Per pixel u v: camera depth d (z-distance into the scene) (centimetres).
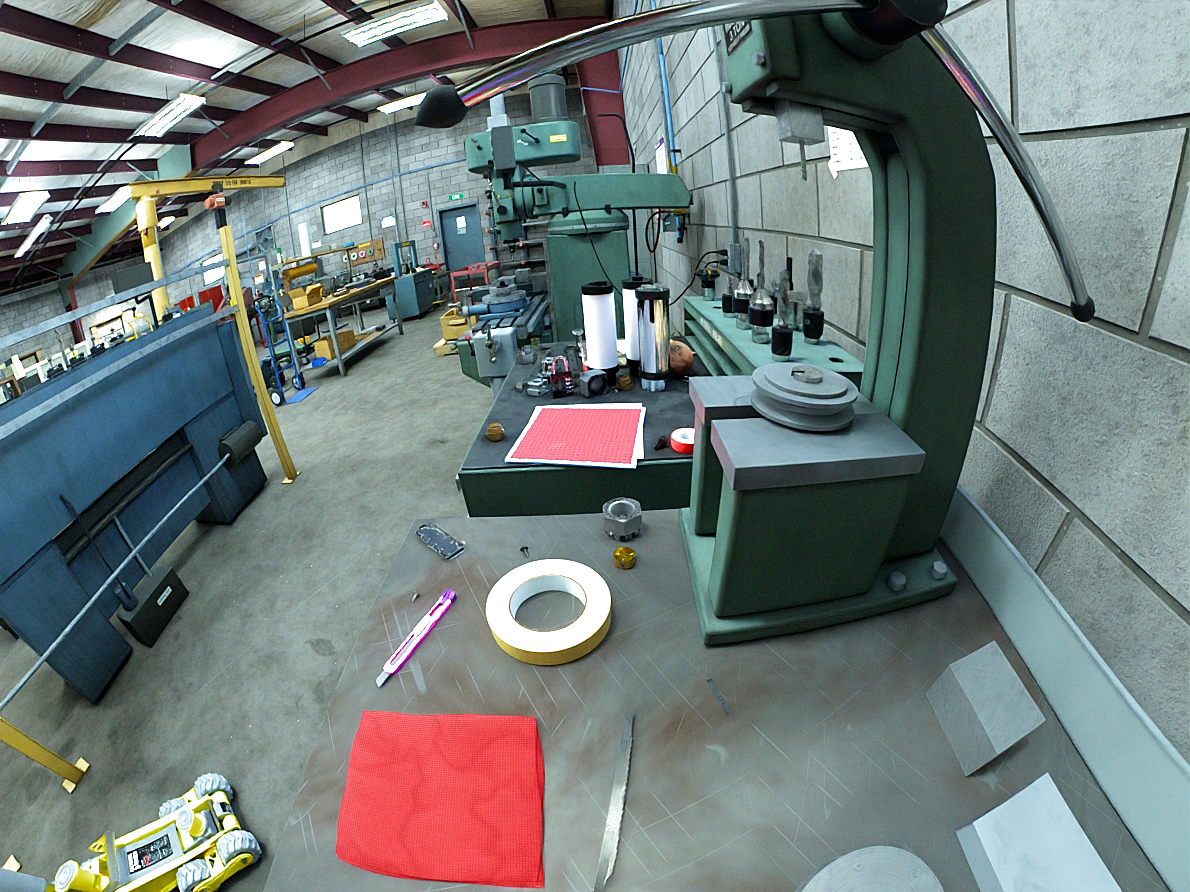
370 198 849.0
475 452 68.5
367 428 313.1
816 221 83.9
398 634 42.3
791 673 33.8
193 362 177.2
